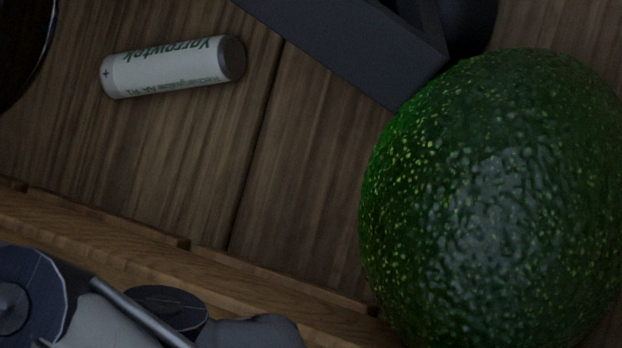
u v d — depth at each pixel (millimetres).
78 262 435
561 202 389
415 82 425
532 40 472
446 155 396
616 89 457
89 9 562
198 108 535
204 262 490
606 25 460
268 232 517
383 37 420
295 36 419
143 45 549
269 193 518
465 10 468
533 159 392
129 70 531
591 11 463
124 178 549
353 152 502
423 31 431
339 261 502
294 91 515
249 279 479
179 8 542
